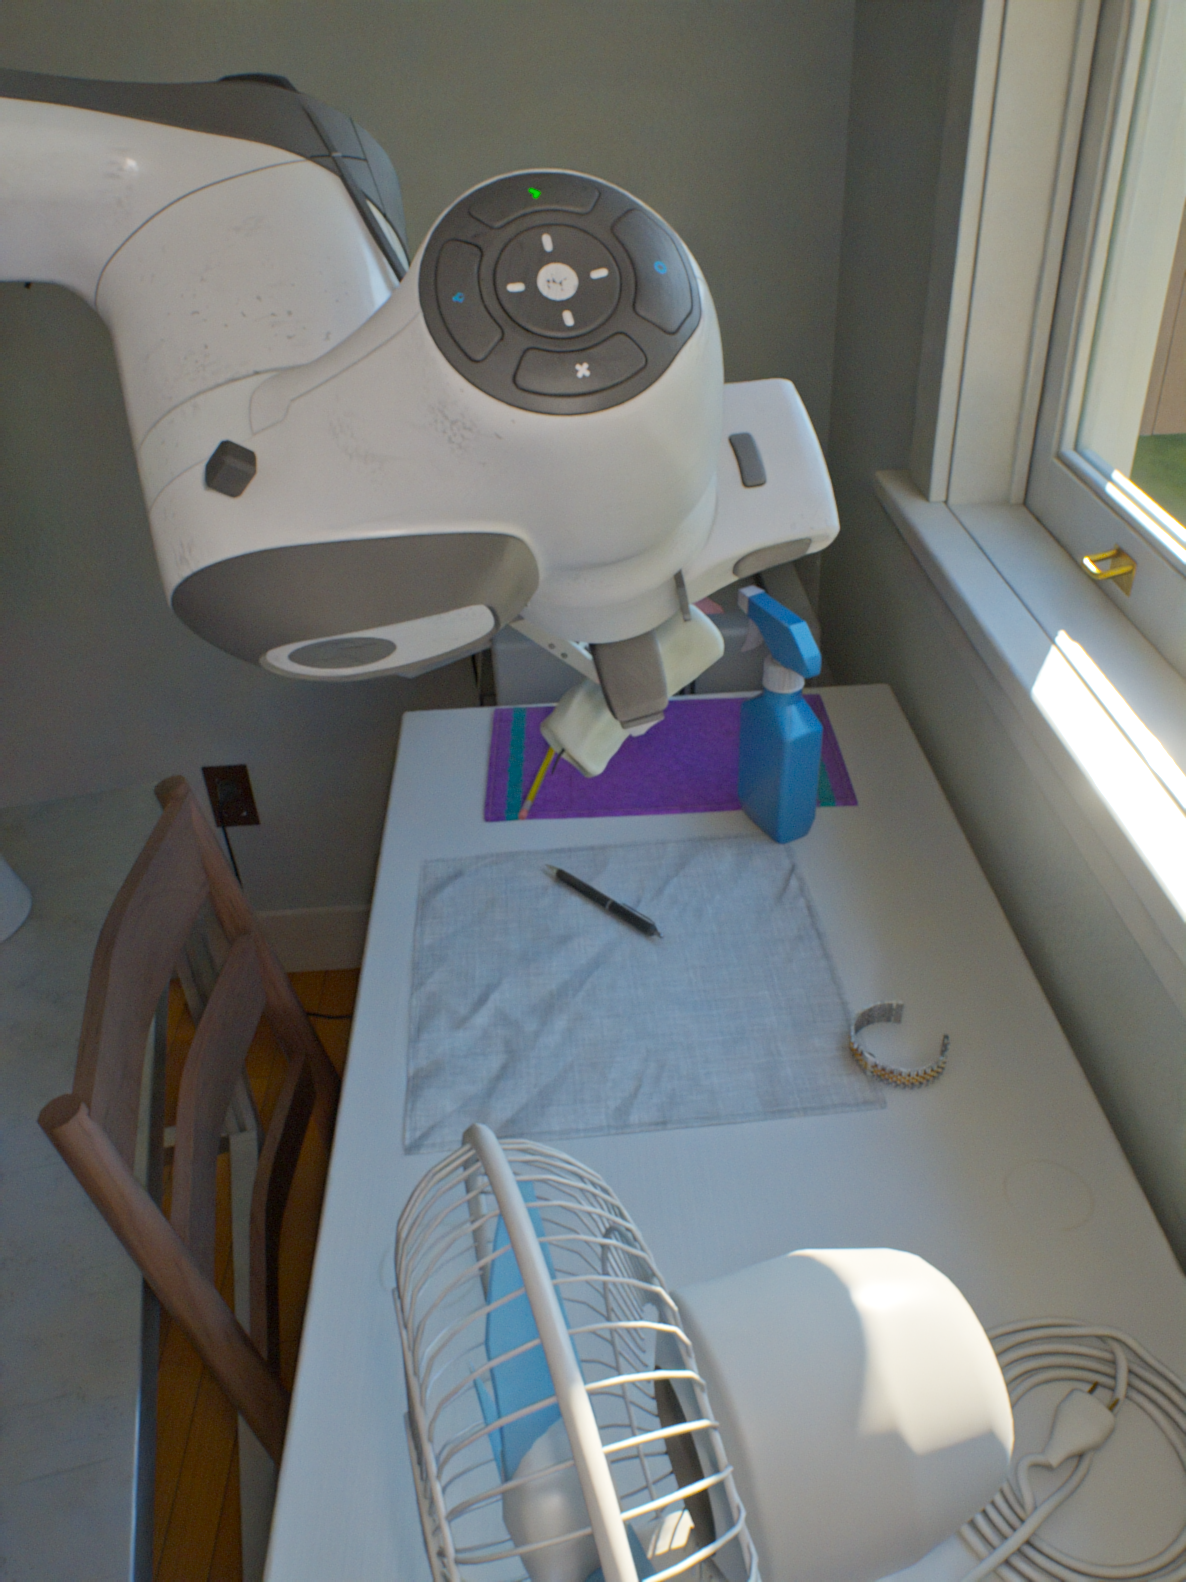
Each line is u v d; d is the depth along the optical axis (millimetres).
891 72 1252
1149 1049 807
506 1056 906
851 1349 392
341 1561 623
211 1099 926
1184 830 724
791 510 448
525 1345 327
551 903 1051
